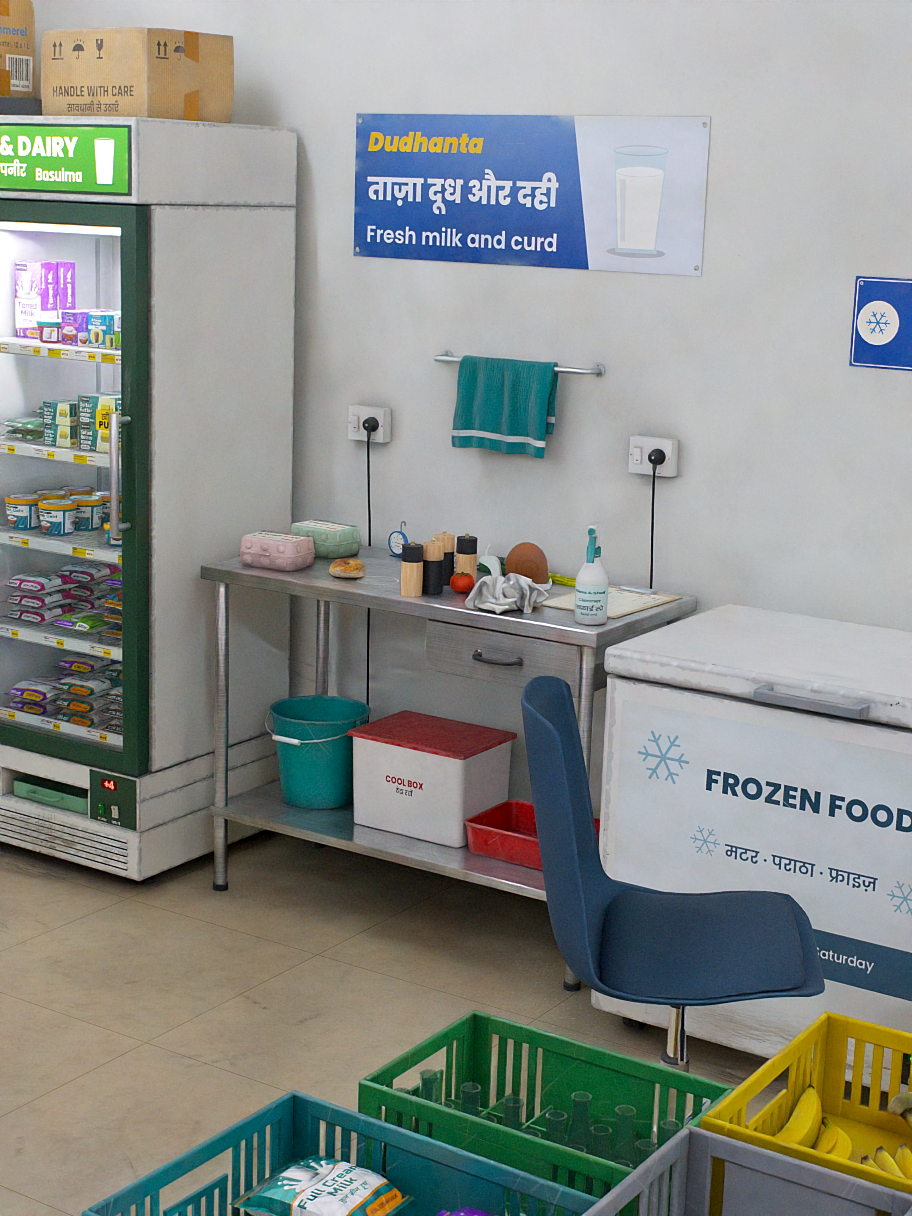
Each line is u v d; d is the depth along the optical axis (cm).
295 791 492.0
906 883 374.2
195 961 451.2
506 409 476.4
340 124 499.4
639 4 448.5
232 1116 377.2
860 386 434.4
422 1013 427.0
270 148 493.2
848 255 431.0
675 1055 331.8
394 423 505.4
